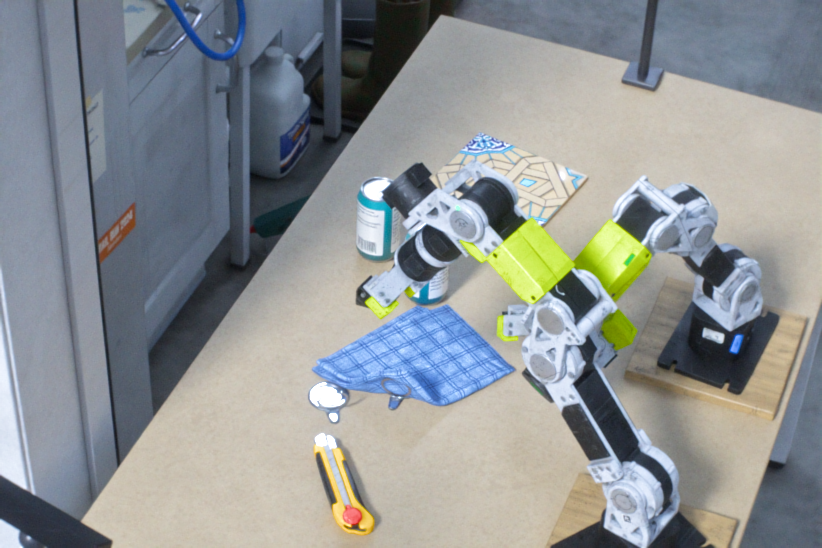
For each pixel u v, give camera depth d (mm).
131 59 2999
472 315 2649
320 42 4467
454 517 2359
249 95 3673
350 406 2503
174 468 2406
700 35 4679
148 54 3151
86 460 2452
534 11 4730
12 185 2035
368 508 2366
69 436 2377
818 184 2911
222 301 3853
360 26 4579
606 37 4652
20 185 2053
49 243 2166
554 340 2115
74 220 2186
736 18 4749
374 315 2642
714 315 2533
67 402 2342
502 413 2503
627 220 2291
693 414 2512
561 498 2389
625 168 2922
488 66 3122
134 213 2971
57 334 2258
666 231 2260
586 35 4655
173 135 3383
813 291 2714
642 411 2514
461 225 2104
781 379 2546
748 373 2540
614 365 2581
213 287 3885
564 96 3064
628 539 2226
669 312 2643
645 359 2568
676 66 4567
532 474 2420
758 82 4530
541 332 2147
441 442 2458
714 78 4535
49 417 2301
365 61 4426
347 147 2937
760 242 2796
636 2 4784
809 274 2743
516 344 2607
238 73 3475
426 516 2359
